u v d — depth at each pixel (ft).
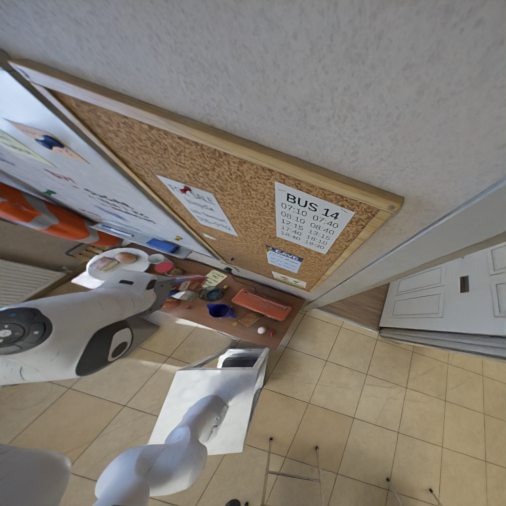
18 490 0.630
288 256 1.386
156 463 1.476
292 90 0.418
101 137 0.750
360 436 4.642
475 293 3.463
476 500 4.471
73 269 5.052
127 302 0.983
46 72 0.539
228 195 0.855
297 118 0.472
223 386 2.705
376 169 0.534
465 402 5.565
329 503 3.956
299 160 0.574
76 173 1.211
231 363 4.227
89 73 0.540
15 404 3.769
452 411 5.366
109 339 0.840
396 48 0.313
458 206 0.562
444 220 0.593
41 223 2.404
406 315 5.095
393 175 0.535
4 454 0.704
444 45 0.295
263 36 0.351
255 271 2.373
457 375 5.935
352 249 0.936
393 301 6.183
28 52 0.540
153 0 0.353
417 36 0.295
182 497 3.603
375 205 0.601
